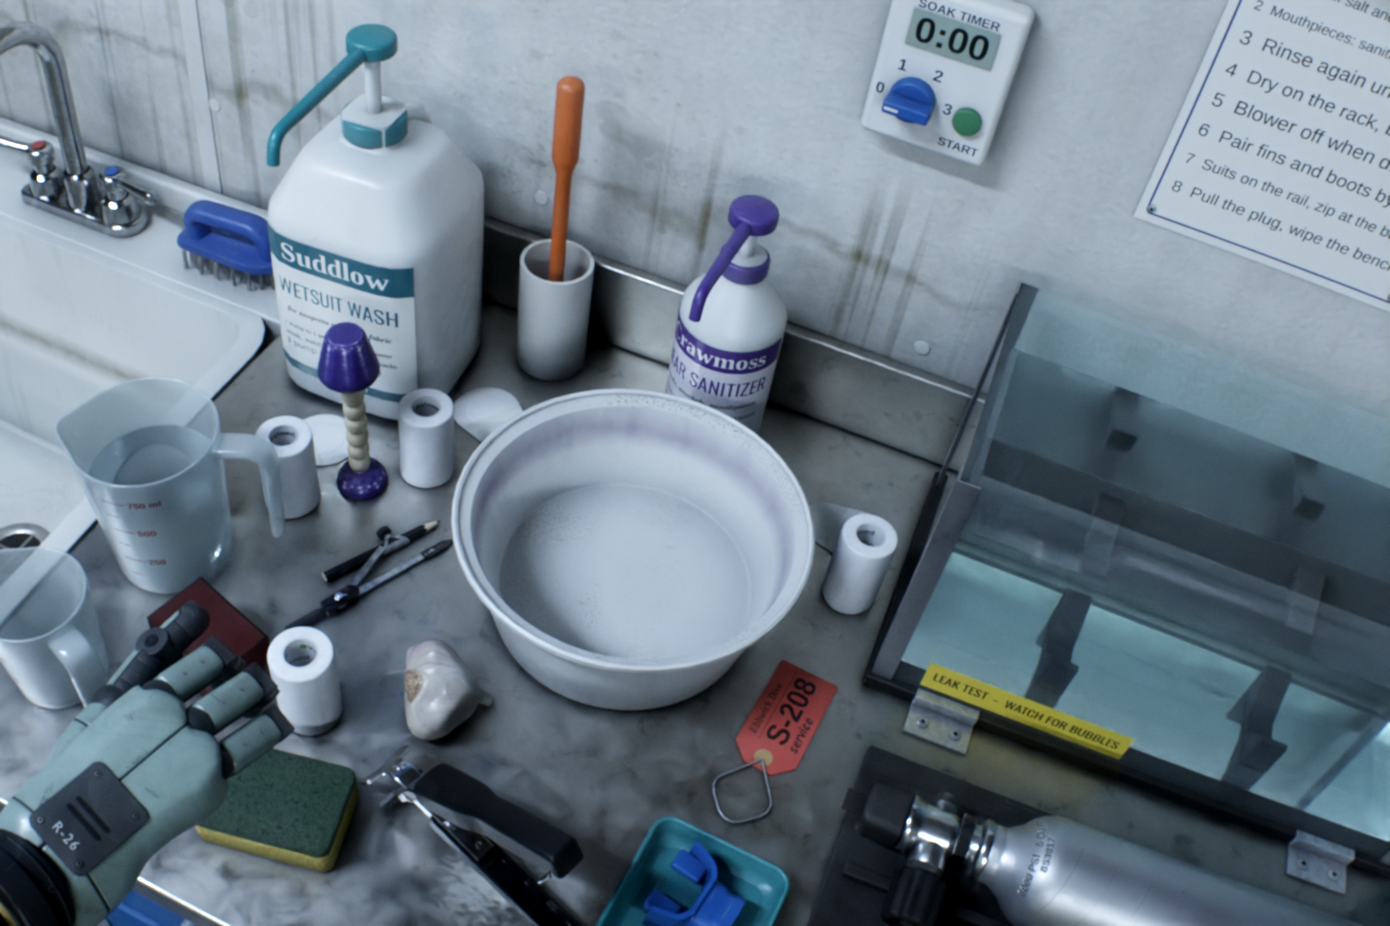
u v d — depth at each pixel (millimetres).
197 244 1160
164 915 883
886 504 1059
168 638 550
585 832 813
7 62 1216
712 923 754
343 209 905
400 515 977
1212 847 865
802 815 844
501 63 1000
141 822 486
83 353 1283
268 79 1103
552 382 1105
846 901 798
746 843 824
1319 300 871
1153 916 737
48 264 1211
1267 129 800
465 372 1099
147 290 1177
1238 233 859
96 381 1305
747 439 947
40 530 1335
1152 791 889
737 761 867
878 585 953
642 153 1010
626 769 850
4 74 1231
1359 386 904
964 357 1029
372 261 915
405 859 781
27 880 440
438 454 973
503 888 755
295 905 747
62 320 1261
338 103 1092
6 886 433
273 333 1166
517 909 755
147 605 883
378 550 938
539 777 837
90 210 1207
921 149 915
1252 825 874
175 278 1175
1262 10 749
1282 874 855
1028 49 831
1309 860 862
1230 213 851
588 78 980
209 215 1138
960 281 980
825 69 899
